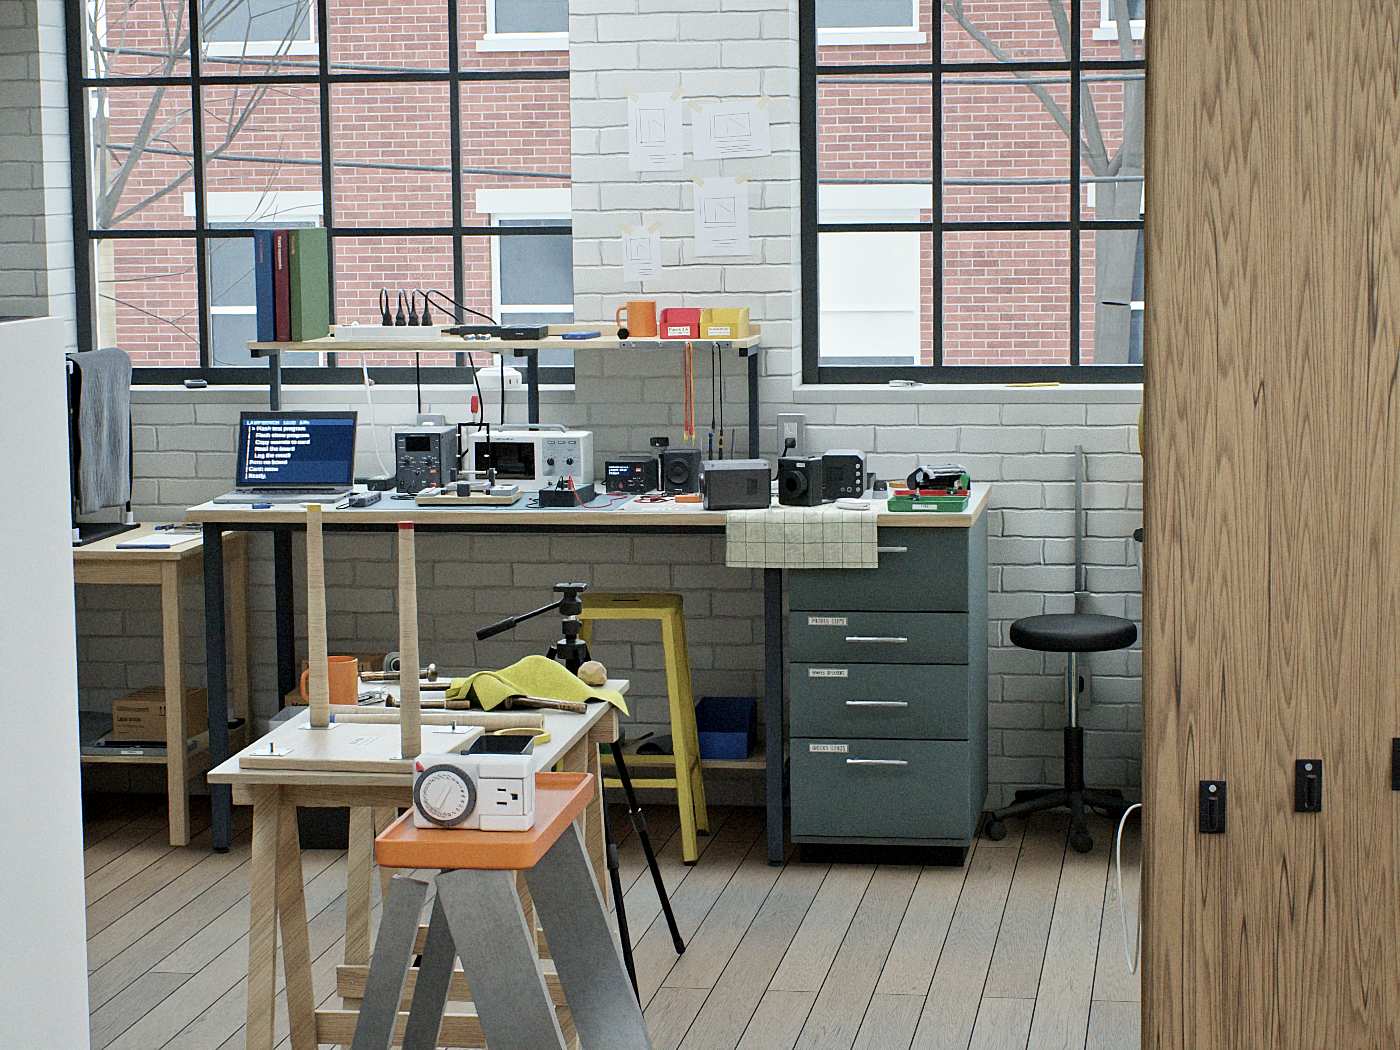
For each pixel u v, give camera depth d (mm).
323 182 8732
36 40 8591
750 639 8466
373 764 5224
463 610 8585
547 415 8484
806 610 7928
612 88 8351
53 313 8709
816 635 7684
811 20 8455
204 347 8842
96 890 7612
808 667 7697
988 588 8346
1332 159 2560
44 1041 1842
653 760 8125
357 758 5245
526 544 8535
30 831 1817
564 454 8132
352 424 8222
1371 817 2617
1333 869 2627
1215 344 2592
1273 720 2621
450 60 8634
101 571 8065
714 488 7678
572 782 3049
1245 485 2602
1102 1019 6353
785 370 8365
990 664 8369
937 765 7674
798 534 7617
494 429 8512
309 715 5788
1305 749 2619
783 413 8379
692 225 8360
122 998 6610
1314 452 2589
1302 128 2561
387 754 5278
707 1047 6184
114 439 8333
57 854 1860
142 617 8736
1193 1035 2662
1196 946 2653
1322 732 2615
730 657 8480
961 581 7611
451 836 2815
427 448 8187
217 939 7108
